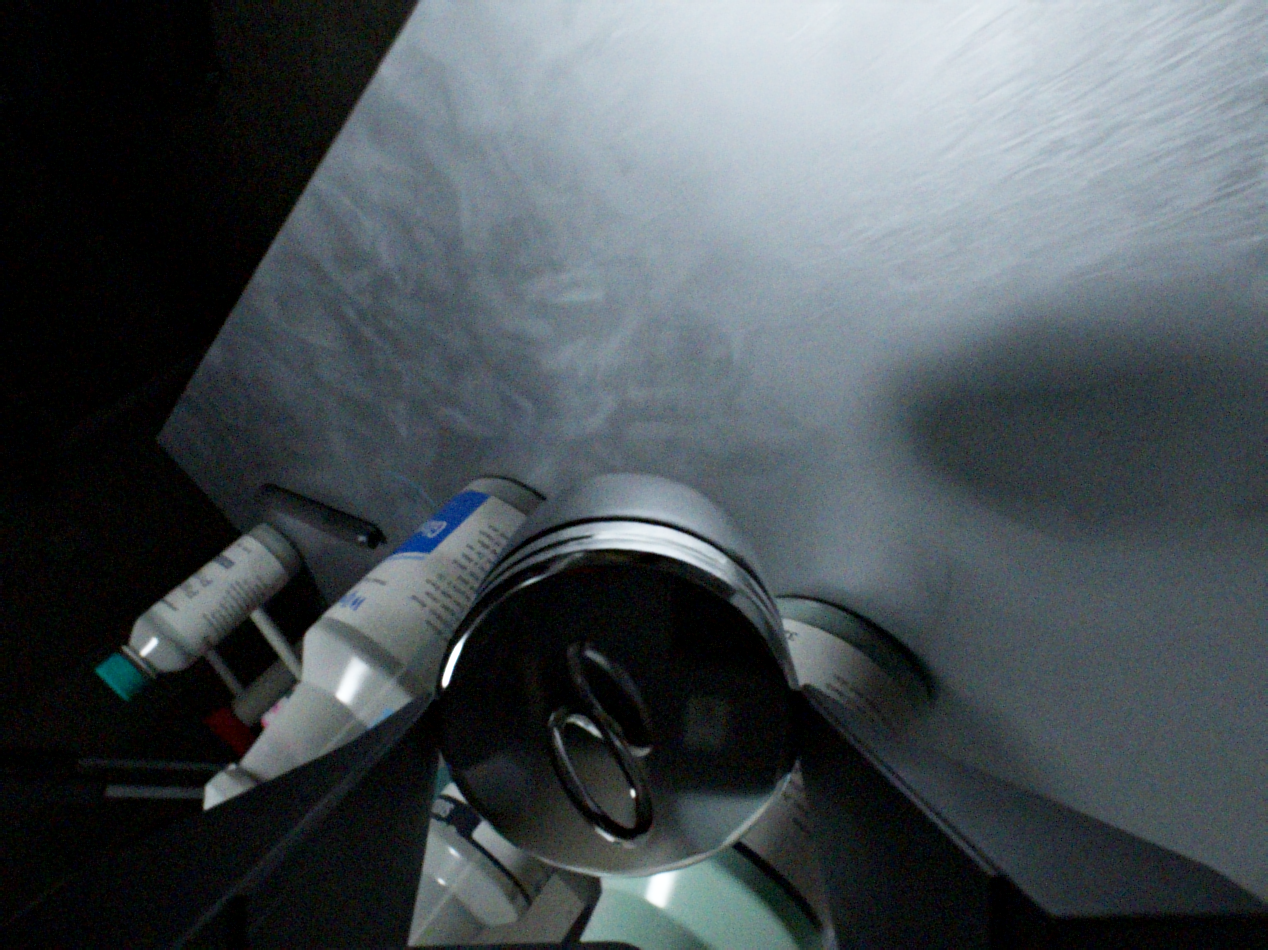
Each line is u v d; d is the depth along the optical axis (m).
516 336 0.347
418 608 0.365
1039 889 0.075
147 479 2.468
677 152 0.247
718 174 0.243
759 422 0.296
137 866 0.082
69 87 1.579
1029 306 0.214
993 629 0.293
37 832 2.160
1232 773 0.271
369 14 1.514
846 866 0.119
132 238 2.574
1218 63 0.163
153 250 2.602
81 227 2.500
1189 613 0.243
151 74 1.879
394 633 0.356
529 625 0.135
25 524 2.273
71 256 2.469
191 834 0.089
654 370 0.311
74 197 2.505
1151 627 0.254
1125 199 0.187
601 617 0.134
